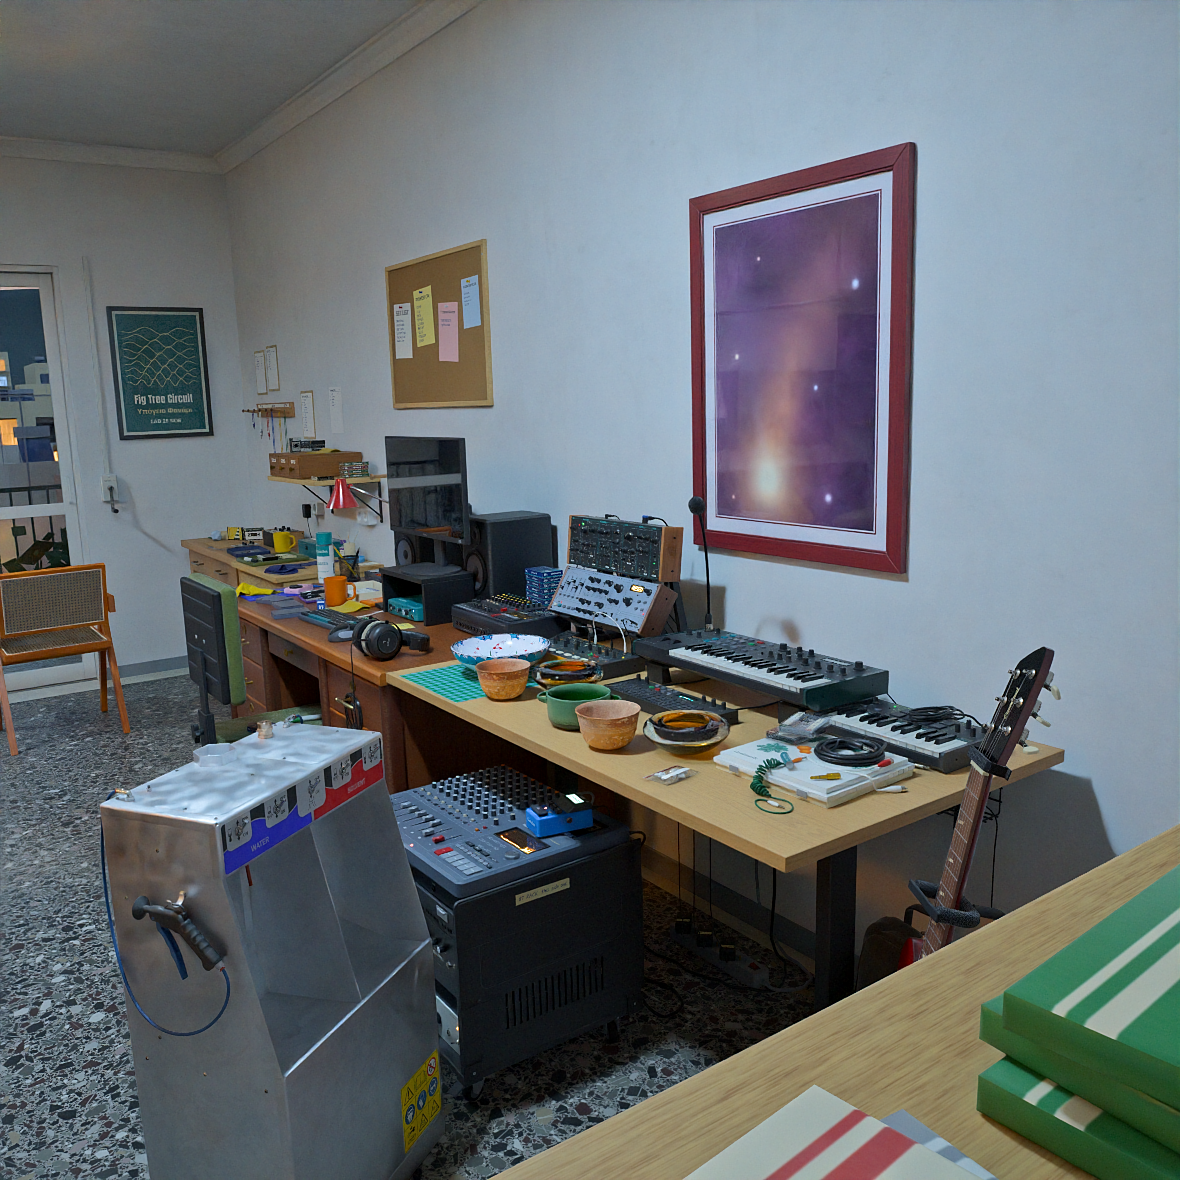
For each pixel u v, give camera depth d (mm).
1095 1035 141
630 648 2877
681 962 2669
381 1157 1842
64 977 2671
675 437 2859
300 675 3617
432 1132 2013
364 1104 1784
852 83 2224
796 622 2572
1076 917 212
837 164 2259
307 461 4477
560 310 3230
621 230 2934
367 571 4170
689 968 2640
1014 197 1955
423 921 1983
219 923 1566
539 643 2687
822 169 2294
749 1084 164
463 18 3475
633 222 2886
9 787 4070
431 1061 1999
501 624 2914
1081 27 1807
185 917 1563
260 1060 1587
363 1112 1782
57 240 5269
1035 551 2017
